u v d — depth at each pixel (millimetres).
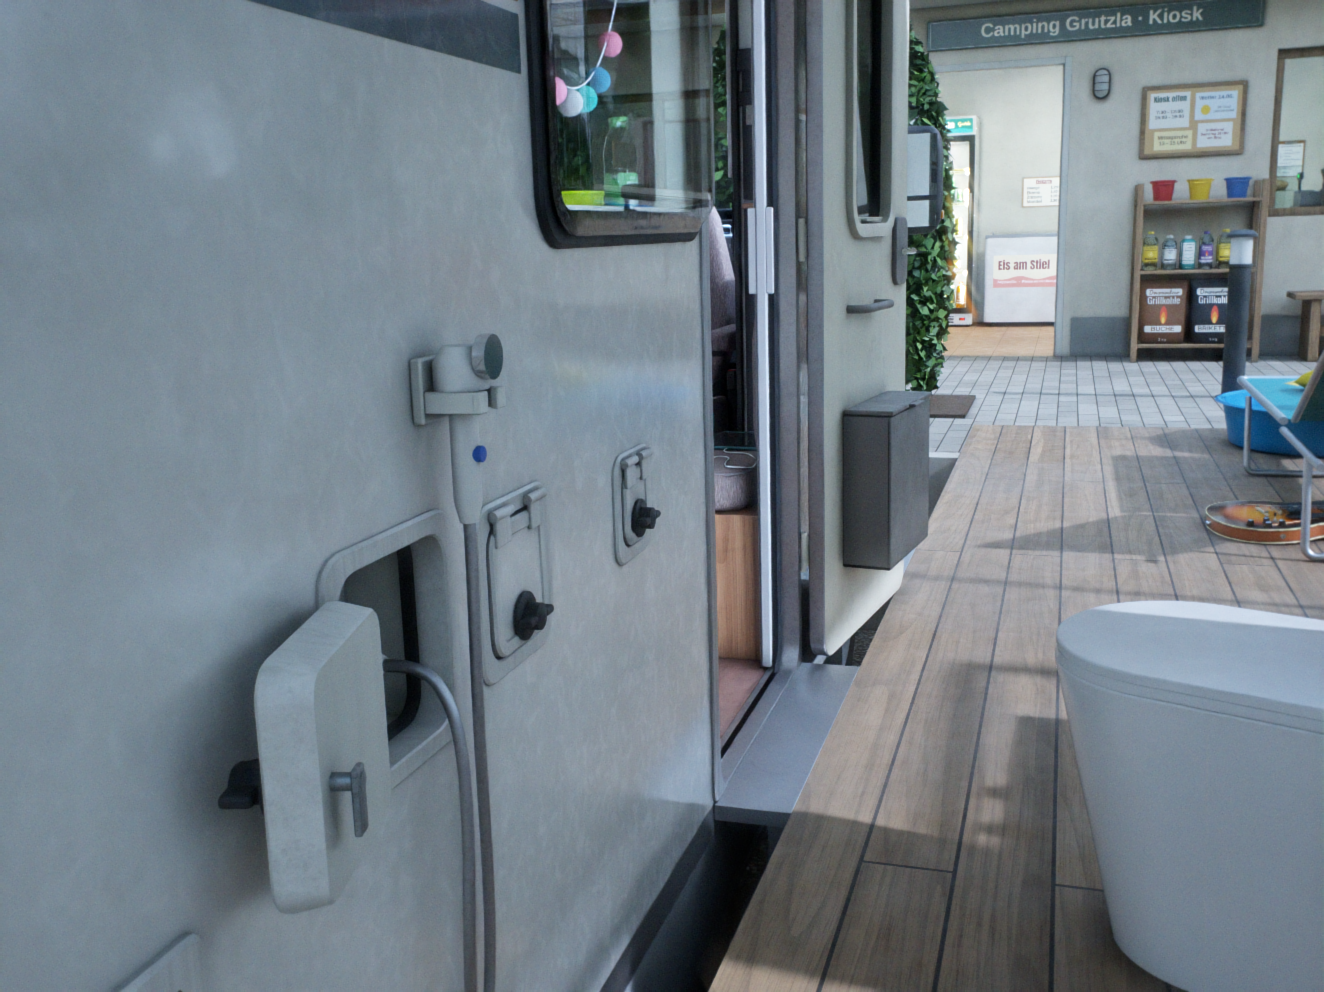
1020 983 1694
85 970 795
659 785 1934
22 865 743
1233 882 1587
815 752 2450
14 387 726
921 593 3483
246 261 924
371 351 1093
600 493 1646
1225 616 1813
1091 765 1698
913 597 3448
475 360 1144
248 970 955
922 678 2832
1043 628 3155
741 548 2939
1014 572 3665
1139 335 9062
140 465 825
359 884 1103
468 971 1217
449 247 1224
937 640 3087
